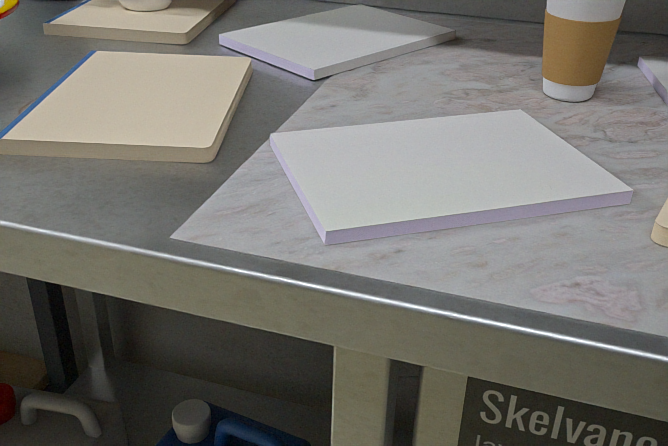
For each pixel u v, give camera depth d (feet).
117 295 1.476
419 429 1.577
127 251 1.411
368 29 2.627
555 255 1.415
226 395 4.316
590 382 1.228
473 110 2.063
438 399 1.521
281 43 2.454
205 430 3.022
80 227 1.468
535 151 1.748
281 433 3.090
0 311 4.877
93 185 1.624
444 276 1.343
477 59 2.468
